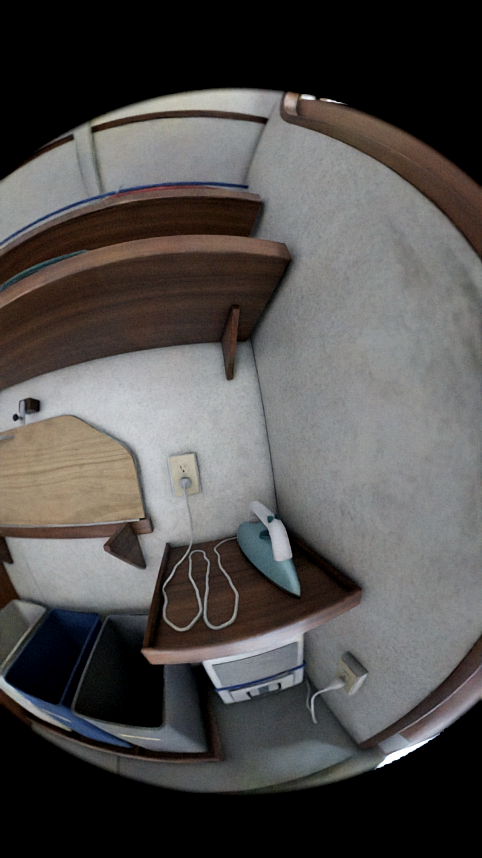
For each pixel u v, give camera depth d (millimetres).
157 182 287
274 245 282
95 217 223
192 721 198
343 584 292
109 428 552
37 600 427
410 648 129
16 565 420
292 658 404
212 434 620
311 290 300
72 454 492
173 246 241
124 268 248
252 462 644
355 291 210
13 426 460
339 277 227
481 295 58
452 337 108
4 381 401
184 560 495
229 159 233
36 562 453
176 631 242
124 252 222
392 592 200
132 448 567
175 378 601
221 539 609
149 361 584
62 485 480
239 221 362
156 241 234
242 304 441
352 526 304
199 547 568
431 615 122
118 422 559
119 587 530
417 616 143
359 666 212
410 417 184
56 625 359
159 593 333
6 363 329
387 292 163
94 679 201
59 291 228
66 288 231
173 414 597
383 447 231
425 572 153
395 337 178
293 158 136
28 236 152
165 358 595
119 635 438
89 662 235
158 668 457
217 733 204
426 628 120
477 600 68
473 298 68
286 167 170
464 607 80
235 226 381
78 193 191
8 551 410
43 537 450
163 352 594
